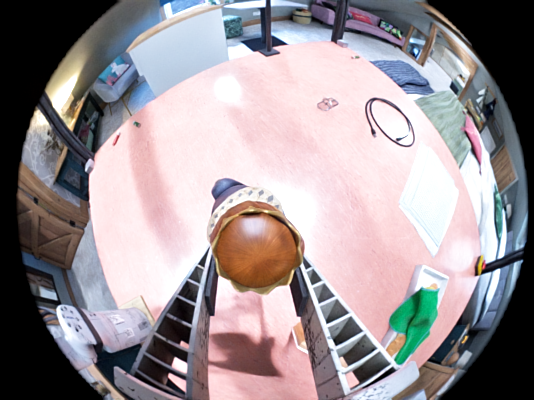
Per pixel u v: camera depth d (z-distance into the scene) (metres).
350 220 0.392
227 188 0.139
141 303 0.331
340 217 0.394
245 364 0.308
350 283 0.358
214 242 0.061
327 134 0.447
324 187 0.411
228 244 0.062
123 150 0.452
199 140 0.446
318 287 0.069
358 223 0.391
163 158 0.436
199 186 0.414
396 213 0.395
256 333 0.333
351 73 0.528
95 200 0.411
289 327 0.336
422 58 1.646
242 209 0.067
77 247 1.019
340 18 0.418
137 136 0.463
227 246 0.062
